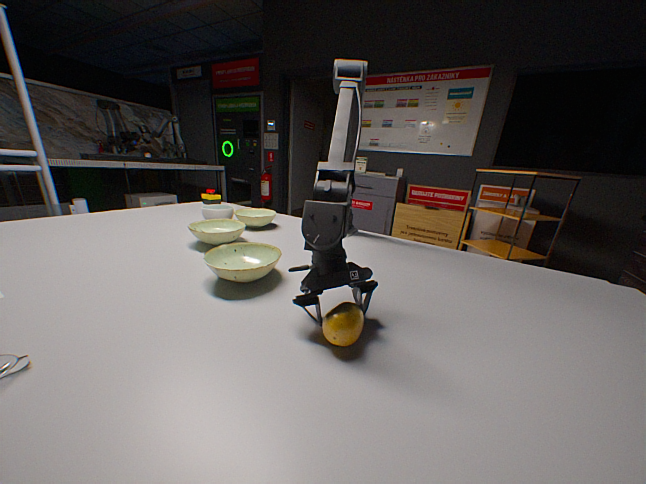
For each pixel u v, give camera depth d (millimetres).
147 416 244
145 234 762
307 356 338
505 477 220
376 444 238
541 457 239
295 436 238
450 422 265
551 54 1805
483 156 2154
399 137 2430
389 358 348
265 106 3103
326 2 2454
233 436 234
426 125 2292
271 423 248
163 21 3824
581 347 408
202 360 316
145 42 4639
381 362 339
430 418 268
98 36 4216
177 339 348
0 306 383
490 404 290
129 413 246
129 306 411
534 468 229
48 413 239
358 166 2369
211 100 3514
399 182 2255
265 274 507
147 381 281
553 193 1992
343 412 266
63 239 666
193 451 219
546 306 535
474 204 2277
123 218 910
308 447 230
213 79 3390
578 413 289
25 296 413
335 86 593
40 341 324
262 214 1012
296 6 2606
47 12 3863
